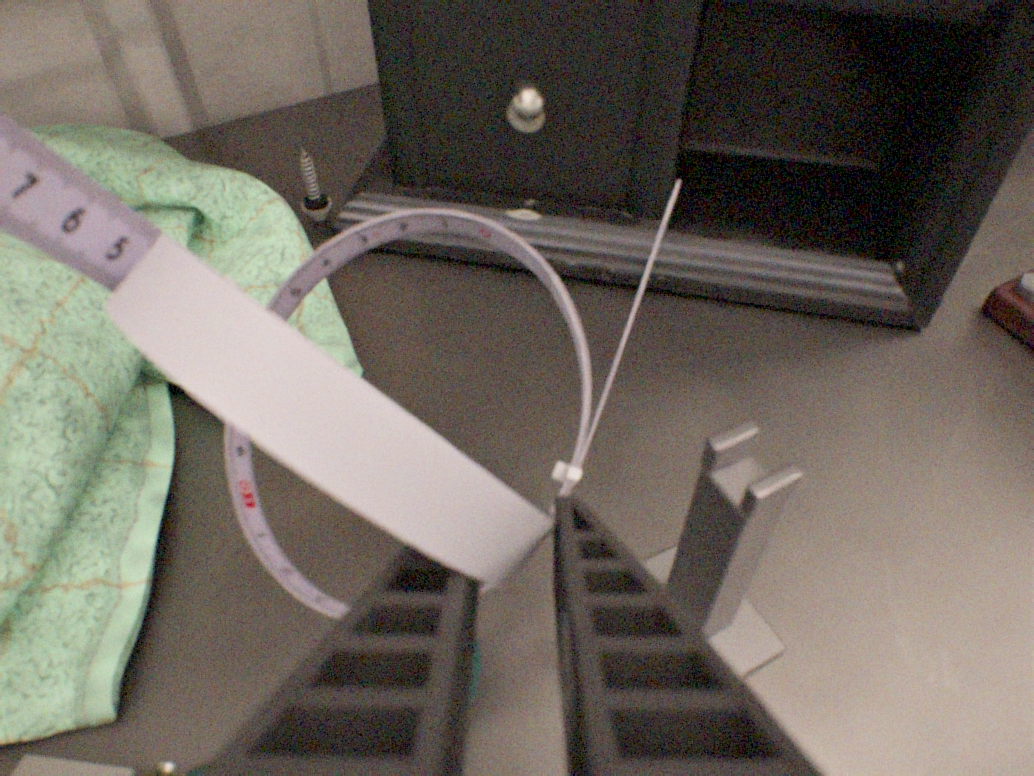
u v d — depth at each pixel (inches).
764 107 12.32
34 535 7.78
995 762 7.45
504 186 11.97
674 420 10.24
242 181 11.05
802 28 11.43
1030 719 7.71
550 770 7.46
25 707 7.51
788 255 11.25
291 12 15.17
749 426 6.33
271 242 10.73
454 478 3.98
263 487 9.60
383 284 12.02
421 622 4.05
